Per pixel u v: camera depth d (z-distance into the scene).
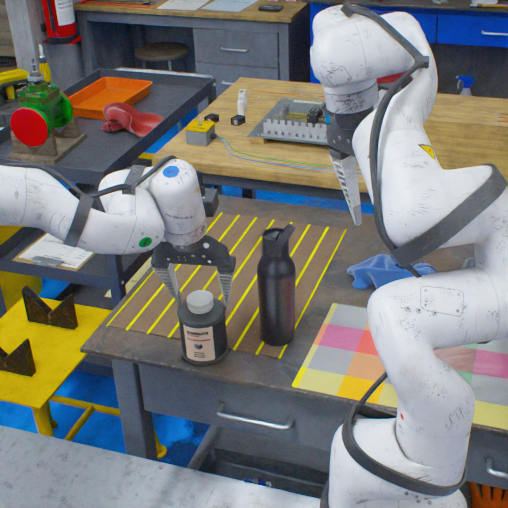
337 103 1.114
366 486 0.933
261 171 2.114
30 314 2.130
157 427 2.535
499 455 1.421
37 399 1.874
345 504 0.953
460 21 3.587
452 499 1.002
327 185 2.071
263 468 2.085
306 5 4.063
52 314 2.103
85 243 1.164
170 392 1.616
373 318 0.873
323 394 1.433
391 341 0.854
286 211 2.037
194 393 1.595
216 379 1.495
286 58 3.980
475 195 0.851
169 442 2.477
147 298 1.712
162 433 2.512
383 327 0.860
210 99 2.850
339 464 0.942
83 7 4.185
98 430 2.532
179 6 4.103
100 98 2.774
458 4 3.567
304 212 2.030
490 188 0.854
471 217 0.852
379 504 0.998
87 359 2.630
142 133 2.485
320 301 1.686
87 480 1.465
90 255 2.527
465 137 1.890
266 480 2.062
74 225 1.140
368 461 0.919
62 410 2.618
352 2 3.659
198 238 1.316
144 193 1.225
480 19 3.555
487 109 2.436
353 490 0.938
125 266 2.469
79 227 1.142
